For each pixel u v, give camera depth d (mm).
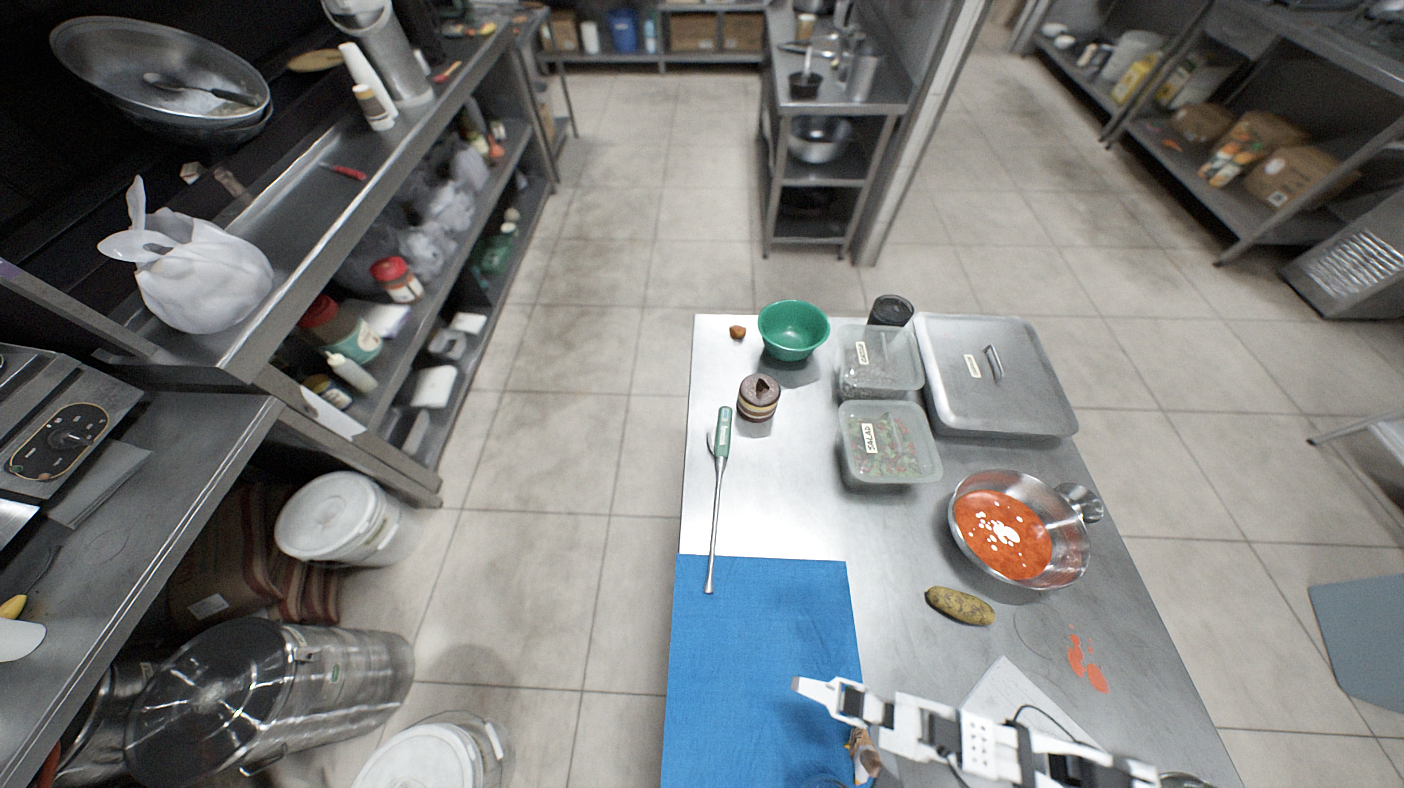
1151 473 1753
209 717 932
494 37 2017
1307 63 2563
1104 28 3933
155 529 855
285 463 1528
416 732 1051
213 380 983
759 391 871
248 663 984
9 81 1014
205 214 1167
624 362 2118
